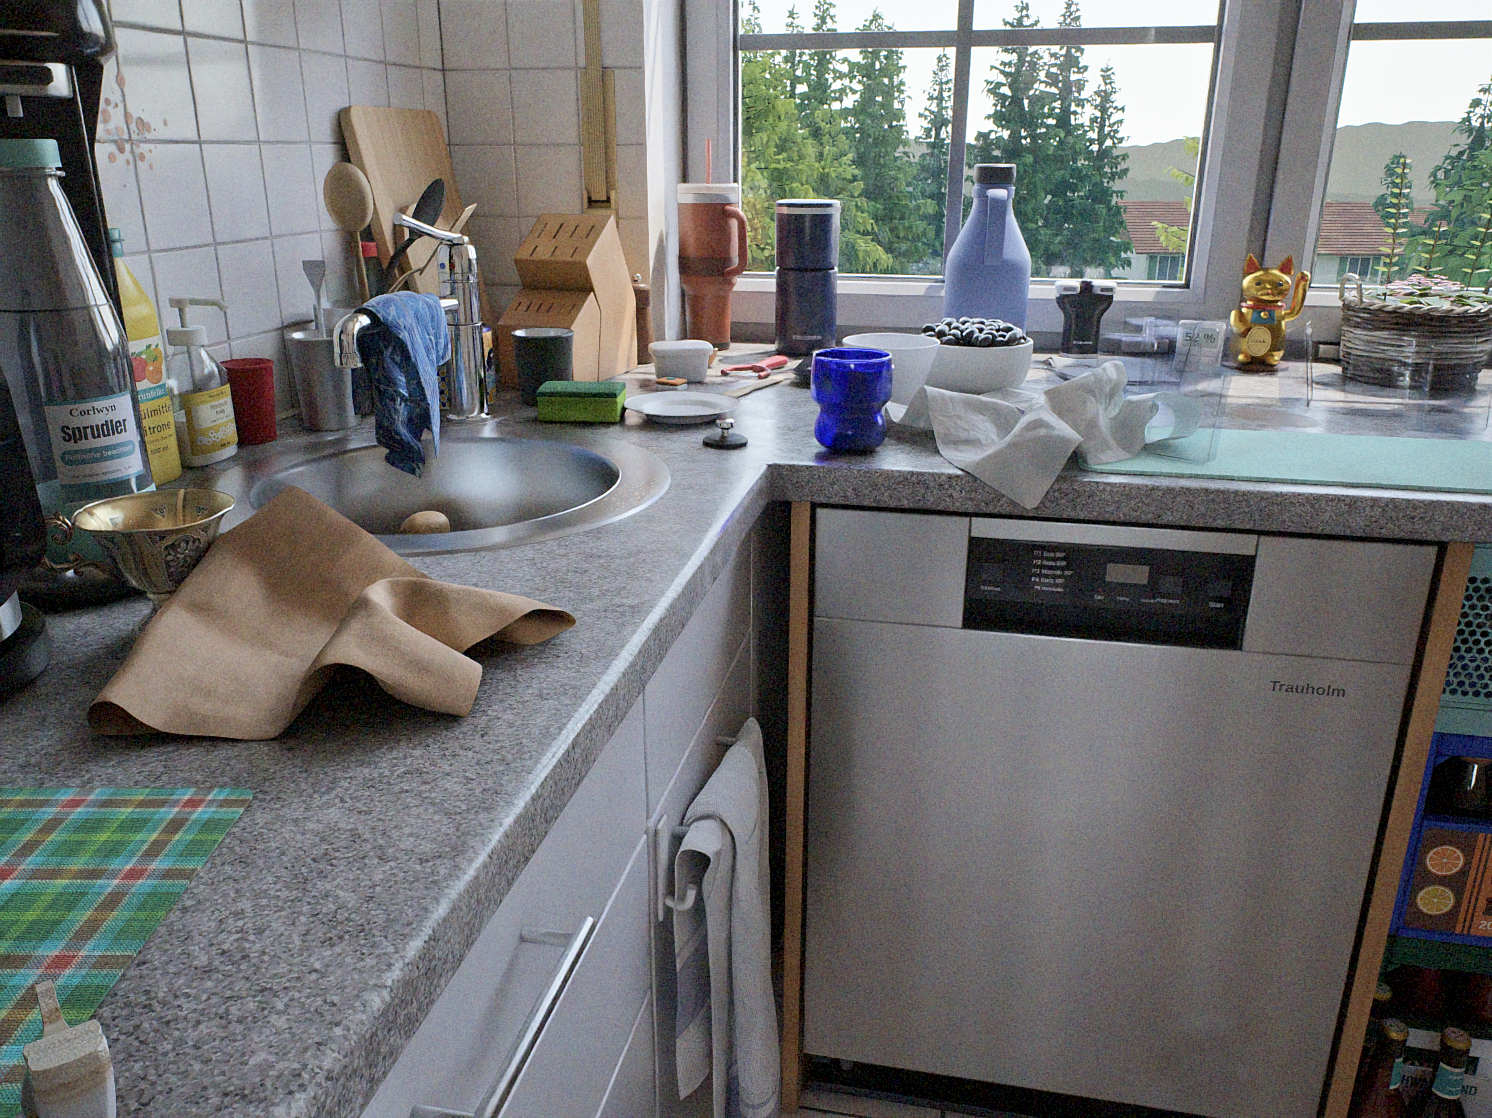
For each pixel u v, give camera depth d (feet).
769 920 3.897
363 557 2.541
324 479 3.937
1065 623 4.003
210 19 3.952
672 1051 3.315
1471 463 3.813
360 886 1.641
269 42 4.276
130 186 3.642
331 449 3.994
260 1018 1.392
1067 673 3.943
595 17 5.304
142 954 1.502
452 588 2.369
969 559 3.888
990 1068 4.544
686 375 5.154
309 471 3.874
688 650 3.162
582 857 2.378
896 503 3.806
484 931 1.899
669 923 3.168
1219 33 5.473
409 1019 1.506
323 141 4.663
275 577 2.460
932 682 4.059
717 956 3.200
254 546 2.446
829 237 5.684
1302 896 4.030
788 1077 4.763
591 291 5.043
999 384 4.774
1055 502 3.694
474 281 4.291
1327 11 5.280
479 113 5.626
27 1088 1.213
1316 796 3.901
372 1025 1.411
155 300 3.793
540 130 5.591
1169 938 4.192
